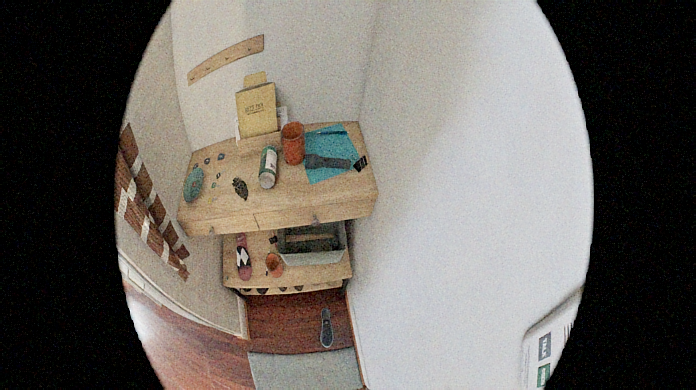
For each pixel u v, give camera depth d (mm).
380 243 713
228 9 296
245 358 1005
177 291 381
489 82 185
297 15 455
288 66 595
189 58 321
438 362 337
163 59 164
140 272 142
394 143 540
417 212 452
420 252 445
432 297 392
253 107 570
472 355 228
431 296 396
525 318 120
